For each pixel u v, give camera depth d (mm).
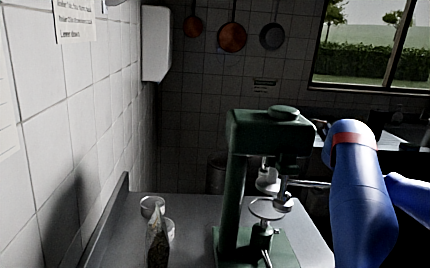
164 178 2404
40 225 462
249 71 2117
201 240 861
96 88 707
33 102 422
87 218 690
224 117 2236
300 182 623
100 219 782
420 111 2299
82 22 588
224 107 2207
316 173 1725
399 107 2278
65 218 560
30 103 414
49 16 456
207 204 1043
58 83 500
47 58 457
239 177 685
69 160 565
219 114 2226
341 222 404
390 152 1684
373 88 2275
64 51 517
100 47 722
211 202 1058
